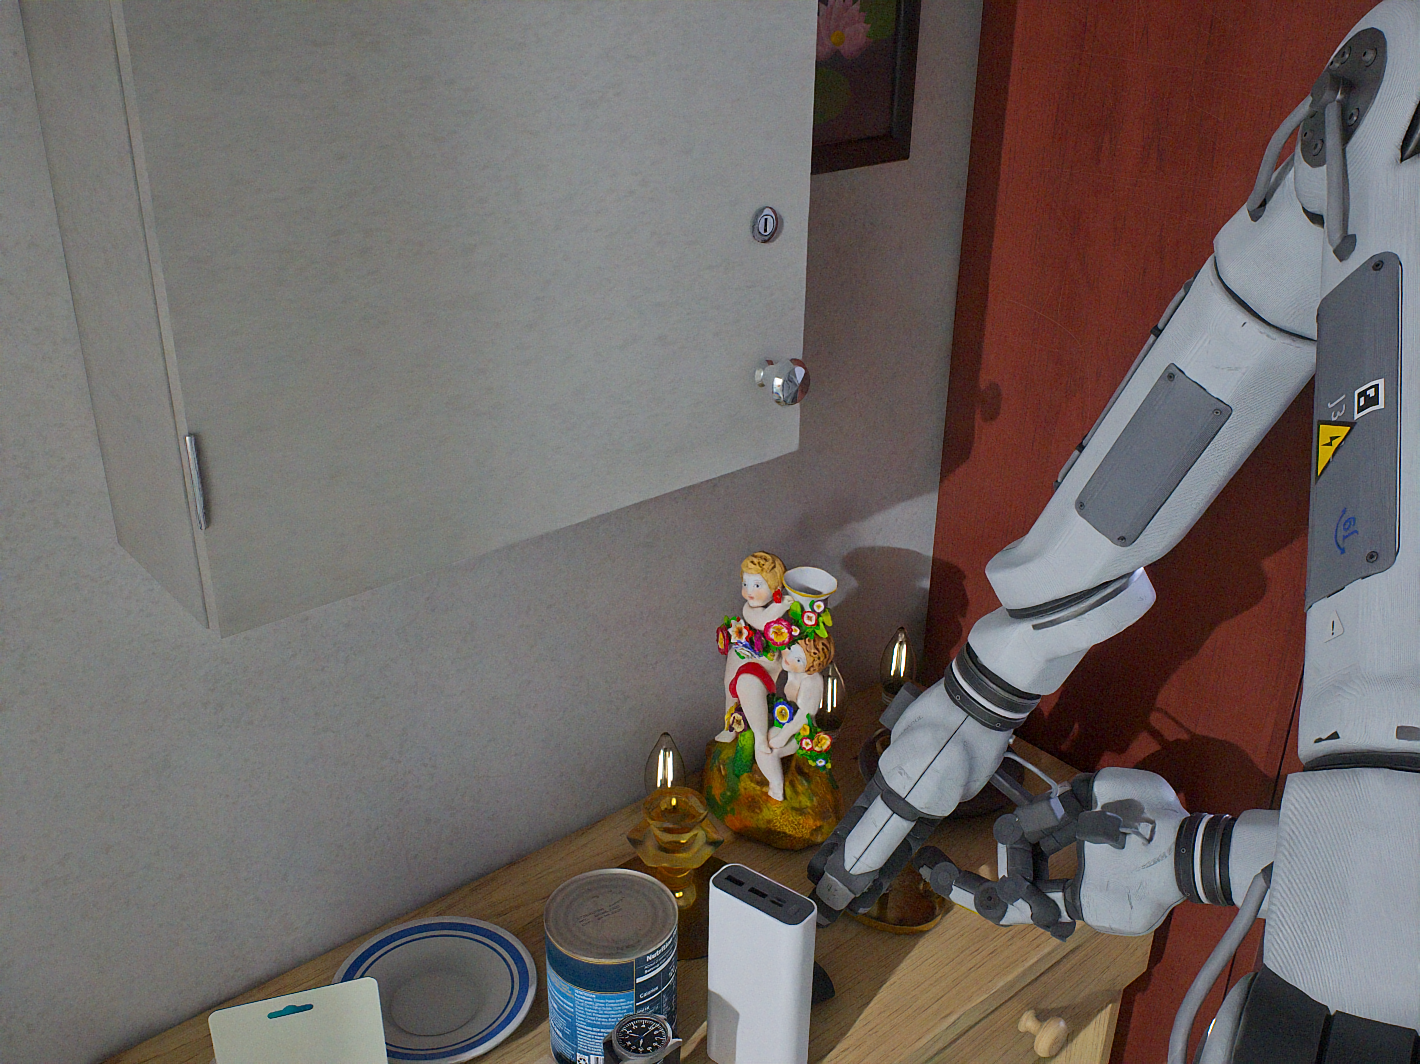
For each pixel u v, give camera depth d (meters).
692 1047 0.935
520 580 1.031
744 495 1.163
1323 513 0.485
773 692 1.101
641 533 1.098
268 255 0.657
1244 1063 0.397
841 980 0.995
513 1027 0.920
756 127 0.833
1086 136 1.093
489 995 0.958
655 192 0.799
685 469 0.893
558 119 0.739
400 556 0.768
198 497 0.671
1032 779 1.222
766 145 0.843
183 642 0.864
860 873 0.891
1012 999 1.050
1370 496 0.461
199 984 0.961
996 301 1.208
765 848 1.129
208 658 0.879
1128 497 0.742
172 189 0.617
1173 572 1.144
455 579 0.990
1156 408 0.706
